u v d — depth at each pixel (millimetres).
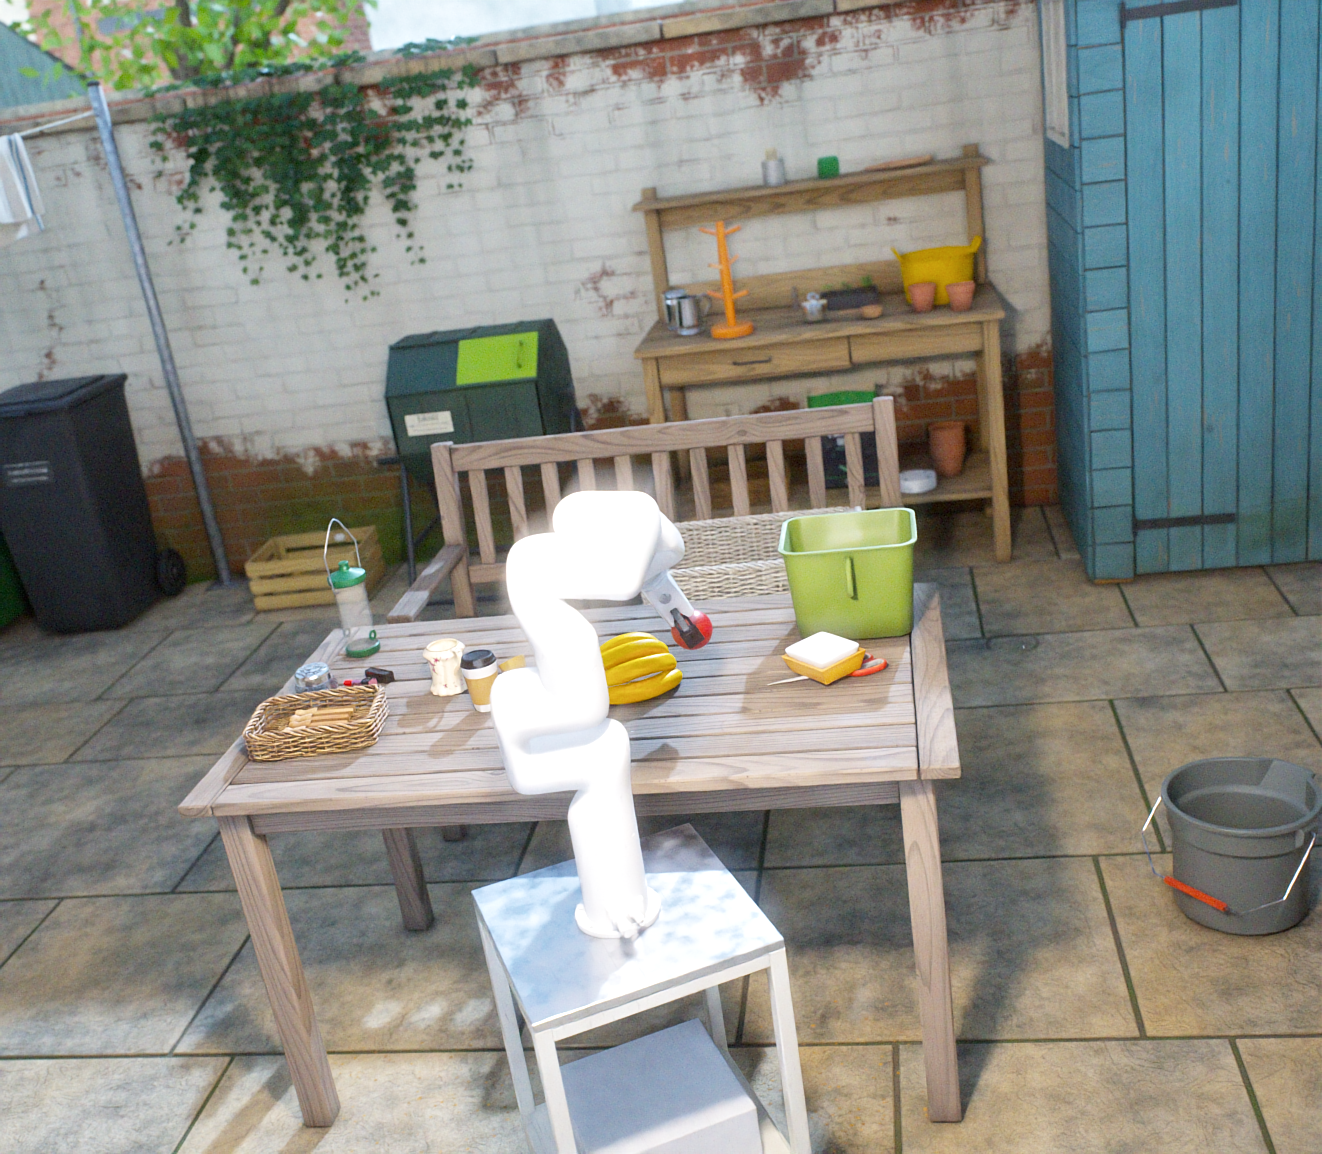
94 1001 3142
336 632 3043
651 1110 2106
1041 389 5154
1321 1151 2259
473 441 4775
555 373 4915
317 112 5160
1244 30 3862
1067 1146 2344
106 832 3899
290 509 5779
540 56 4941
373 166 5152
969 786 3470
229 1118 2710
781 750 2253
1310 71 3876
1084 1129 2373
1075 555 4792
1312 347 4148
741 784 2194
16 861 3814
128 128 5285
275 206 5266
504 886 2153
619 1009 1871
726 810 2279
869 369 5217
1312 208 4004
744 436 3595
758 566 3229
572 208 5156
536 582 1770
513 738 1860
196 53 9070
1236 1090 2406
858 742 2242
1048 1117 2410
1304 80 3887
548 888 2130
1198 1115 2366
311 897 3423
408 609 3361
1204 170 4010
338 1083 2760
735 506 3646
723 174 5033
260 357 5551
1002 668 4059
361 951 3176
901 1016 2708
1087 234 4121
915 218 4995
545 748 1908
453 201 5210
